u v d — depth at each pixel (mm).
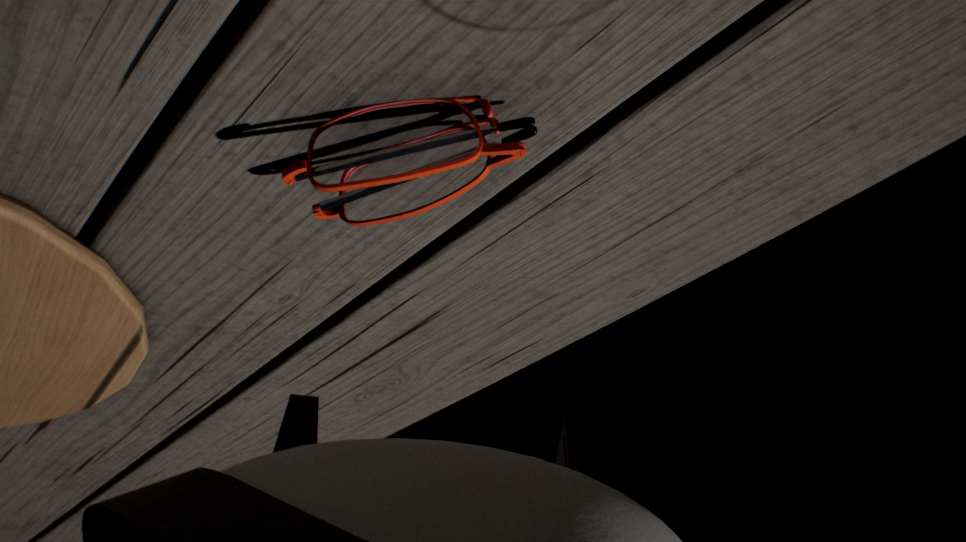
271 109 293
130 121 292
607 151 327
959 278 1540
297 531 94
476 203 352
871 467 1538
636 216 369
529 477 115
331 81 283
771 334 1734
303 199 341
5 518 767
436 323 447
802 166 343
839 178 352
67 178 318
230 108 291
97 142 301
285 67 275
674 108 306
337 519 103
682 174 343
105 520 118
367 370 496
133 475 655
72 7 245
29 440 574
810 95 304
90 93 278
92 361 442
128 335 418
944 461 1532
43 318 396
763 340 1734
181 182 326
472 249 384
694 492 2422
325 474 111
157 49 263
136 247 364
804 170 345
